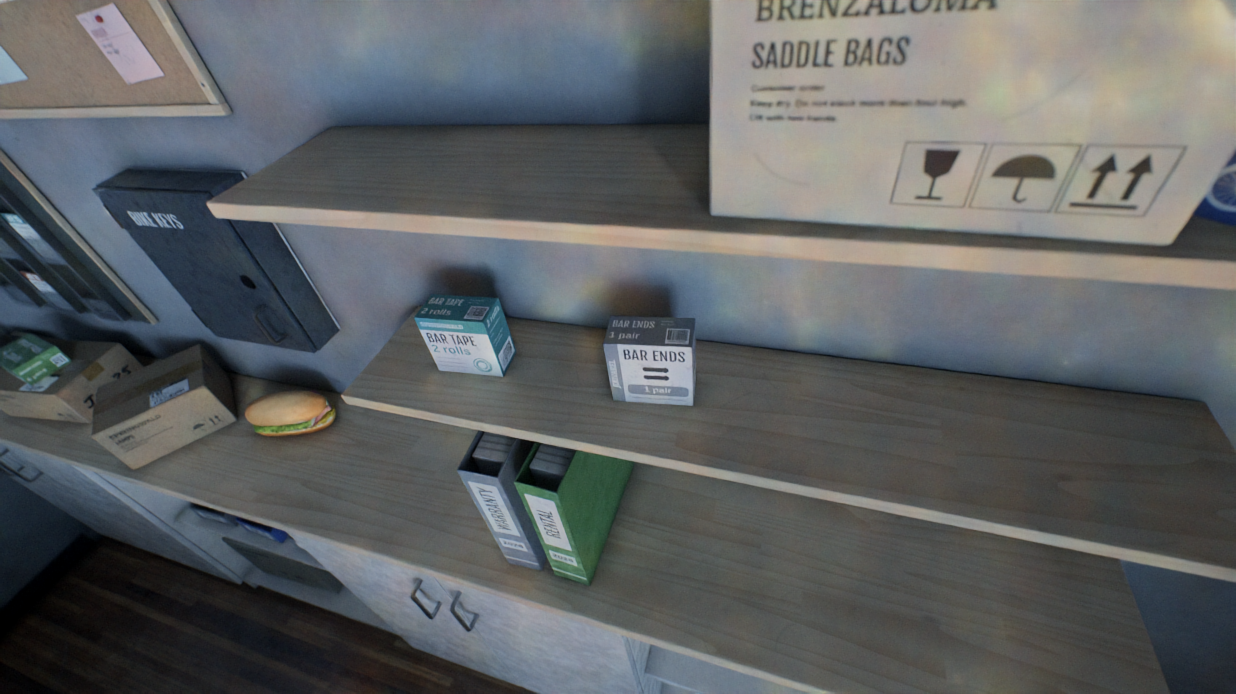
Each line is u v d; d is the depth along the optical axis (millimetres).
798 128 397
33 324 1771
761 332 822
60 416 1447
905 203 406
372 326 1148
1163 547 552
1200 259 353
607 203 514
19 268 1431
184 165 980
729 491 1053
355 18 680
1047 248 381
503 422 793
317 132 827
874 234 421
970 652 805
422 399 850
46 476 1647
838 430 708
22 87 954
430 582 1088
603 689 1256
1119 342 656
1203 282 360
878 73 356
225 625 1892
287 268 1041
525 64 651
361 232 953
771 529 985
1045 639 805
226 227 923
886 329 748
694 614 893
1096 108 329
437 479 1163
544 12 604
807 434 710
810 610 875
